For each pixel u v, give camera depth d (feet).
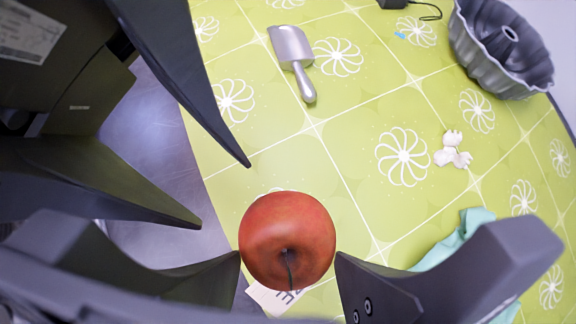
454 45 1.114
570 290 0.763
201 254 0.991
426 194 1.012
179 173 1.094
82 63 0.171
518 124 1.081
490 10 1.082
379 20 1.298
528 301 0.797
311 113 1.137
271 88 1.183
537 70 0.967
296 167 1.073
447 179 1.024
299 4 1.354
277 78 1.197
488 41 1.038
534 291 0.807
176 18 0.165
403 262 0.939
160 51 0.175
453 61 1.206
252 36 1.289
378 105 1.136
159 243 1.008
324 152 1.085
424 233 0.966
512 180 0.995
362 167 1.060
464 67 1.194
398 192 1.022
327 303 0.912
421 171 1.041
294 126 1.123
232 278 0.370
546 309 0.761
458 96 1.140
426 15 1.319
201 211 1.043
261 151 1.099
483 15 1.153
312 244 0.369
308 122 1.126
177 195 1.066
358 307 0.282
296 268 0.385
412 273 0.211
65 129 0.216
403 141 1.083
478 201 0.983
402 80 1.172
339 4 1.345
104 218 0.210
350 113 1.130
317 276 0.385
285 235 0.361
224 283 0.324
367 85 1.168
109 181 0.232
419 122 1.105
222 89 1.197
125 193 0.243
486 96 1.137
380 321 0.209
